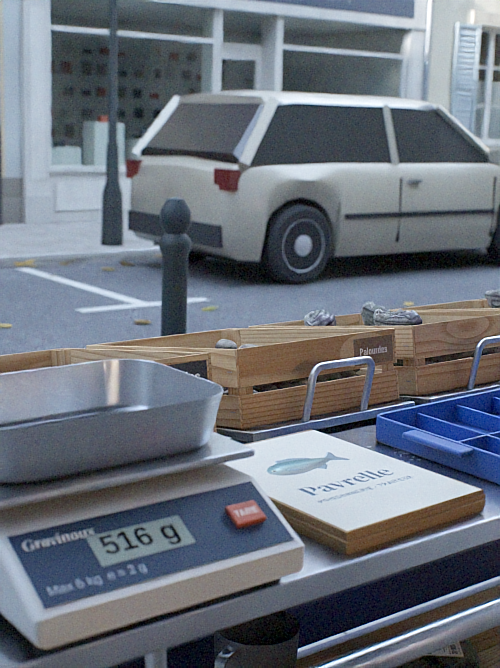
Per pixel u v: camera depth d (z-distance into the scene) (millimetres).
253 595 873
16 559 776
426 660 1878
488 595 2304
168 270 3062
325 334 1567
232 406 1307
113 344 1618
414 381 1482
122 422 864
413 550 987
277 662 1660
